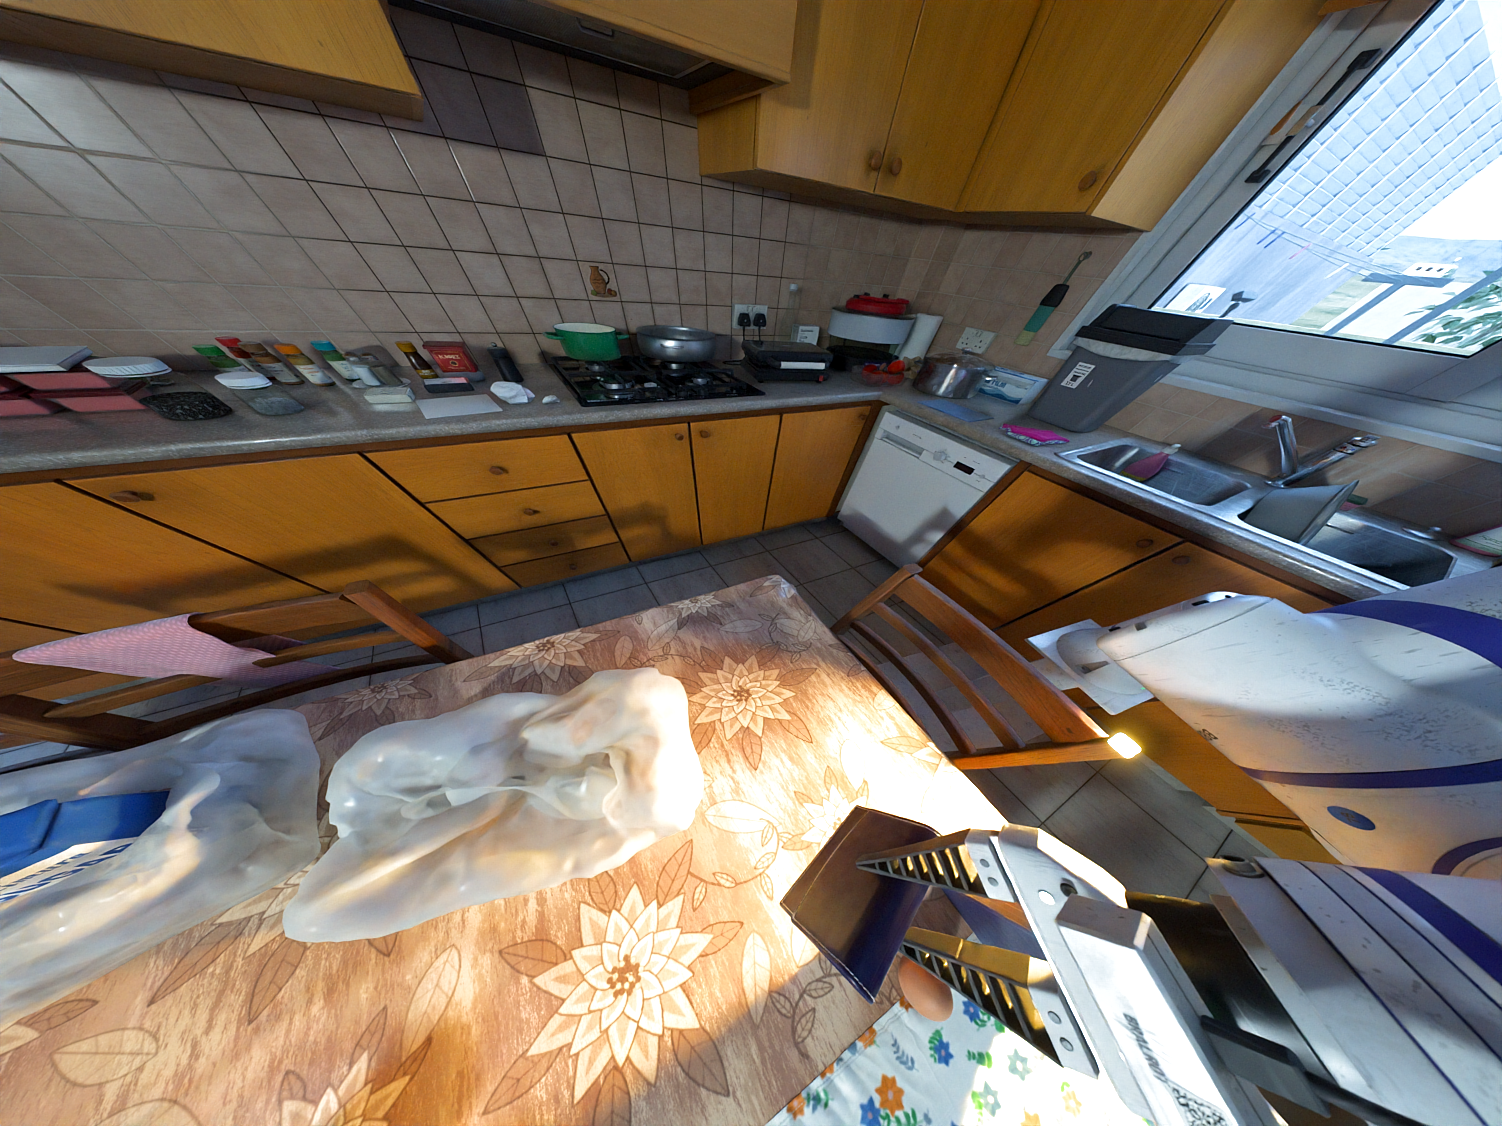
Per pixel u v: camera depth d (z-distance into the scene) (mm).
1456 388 758
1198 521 750
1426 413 787
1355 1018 96
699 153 904
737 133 780
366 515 874
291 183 709
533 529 1138
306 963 294
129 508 674
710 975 309
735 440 1179
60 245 665
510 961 305
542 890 339
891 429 1320
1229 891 128
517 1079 263
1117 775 1134
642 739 415
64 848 253
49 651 375
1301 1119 593
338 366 858
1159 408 1084
